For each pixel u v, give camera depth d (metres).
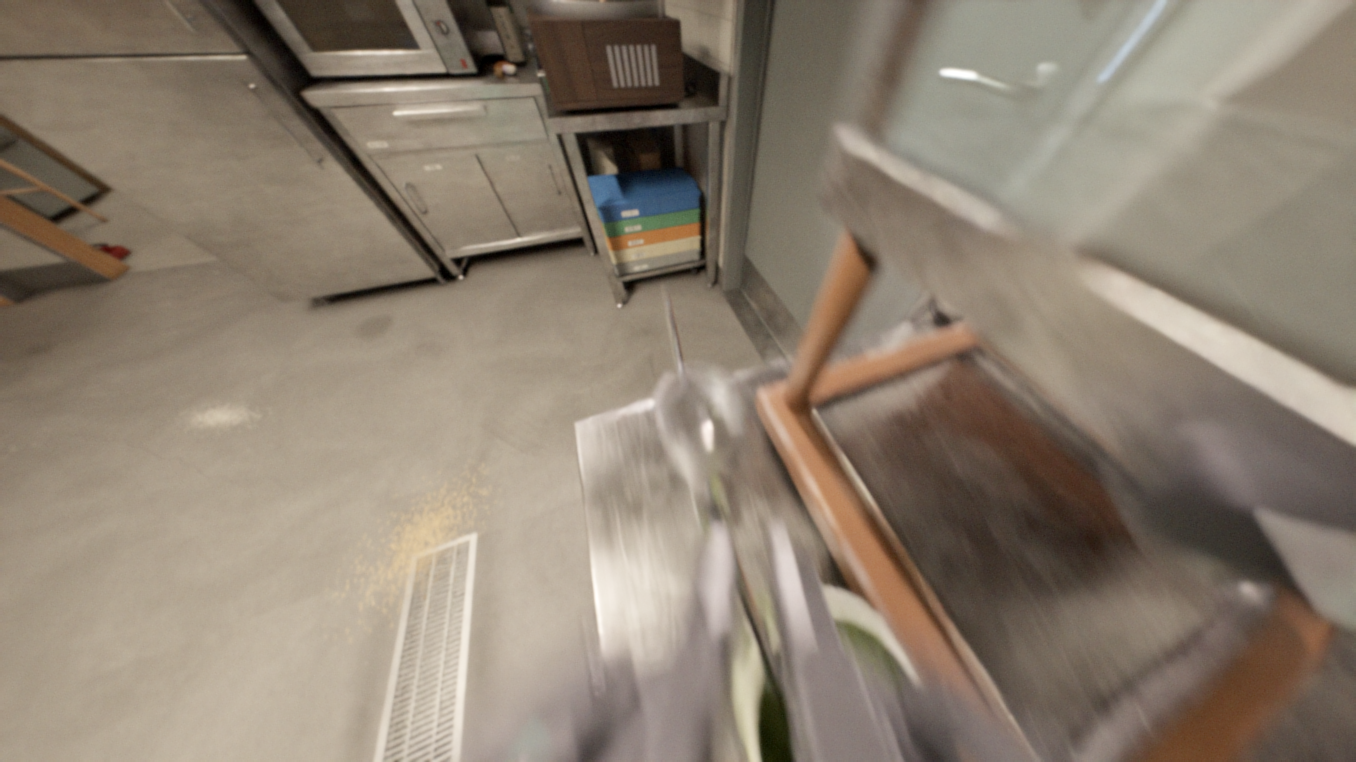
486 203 1.451
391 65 1.097
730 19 0.914
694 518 0.258
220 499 0.968
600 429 0.305
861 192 0.119
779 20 0.849
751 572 0.236
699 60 1.100
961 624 0.185
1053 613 0.189
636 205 1.302
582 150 1.888
